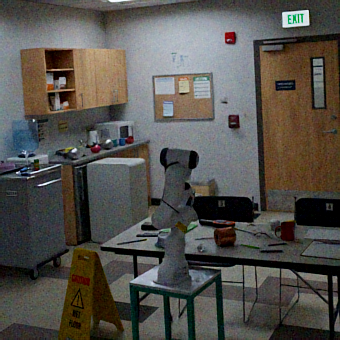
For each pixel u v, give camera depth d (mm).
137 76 8002
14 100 6368
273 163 7274
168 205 3185
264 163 7324
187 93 7691
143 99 7993
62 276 5388
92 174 6332
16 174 5360
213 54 7500
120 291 4932
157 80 7862
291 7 7021
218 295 3341
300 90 7051
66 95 6930
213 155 7622
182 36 7664
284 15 7020
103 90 7441
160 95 7864
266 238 3653
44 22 6888
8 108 6275
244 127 7406
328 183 7004
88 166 6347
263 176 7342
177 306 4548
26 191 5166
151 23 7841
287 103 7133
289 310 4321
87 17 7749
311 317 4212
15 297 4933
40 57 6342
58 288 5086
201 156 7696
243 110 7392
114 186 6215
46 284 5202
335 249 3346
